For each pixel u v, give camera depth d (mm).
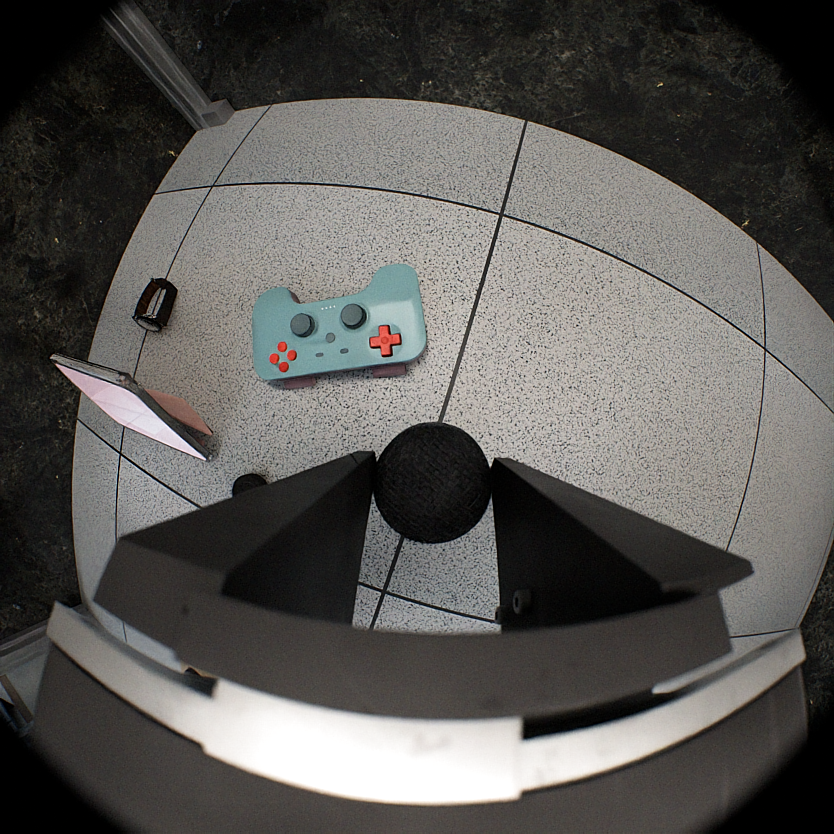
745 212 217
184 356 304
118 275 324
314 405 288
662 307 261
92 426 320
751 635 227
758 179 159
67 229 207
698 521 251
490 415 275
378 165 291
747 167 157
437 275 282
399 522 102
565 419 269
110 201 254
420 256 284
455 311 279
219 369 298
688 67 98
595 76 172
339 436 285
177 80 202
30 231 149
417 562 276
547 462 269
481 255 279
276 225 299
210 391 299
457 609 272
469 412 276
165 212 319
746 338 249
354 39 193
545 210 275
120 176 246
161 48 135
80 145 152
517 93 239
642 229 264
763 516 239
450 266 281
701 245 256
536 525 67
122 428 312
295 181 299
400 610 276
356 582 90
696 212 257
